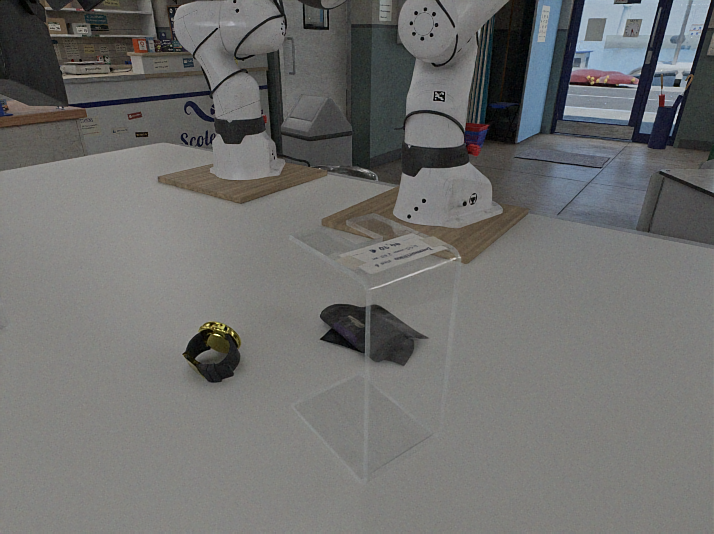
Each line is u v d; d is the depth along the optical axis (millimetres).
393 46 4670
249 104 1125
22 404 477
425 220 895
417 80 862
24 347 565
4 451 423
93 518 364
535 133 6576
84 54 5537
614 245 851
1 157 2008
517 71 6608
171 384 505
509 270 757
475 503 377
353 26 4417
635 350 564
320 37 4194
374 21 4324
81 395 489
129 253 811
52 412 467
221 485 392
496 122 7041
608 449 428
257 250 825
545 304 661
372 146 4826
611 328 606
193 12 1045
